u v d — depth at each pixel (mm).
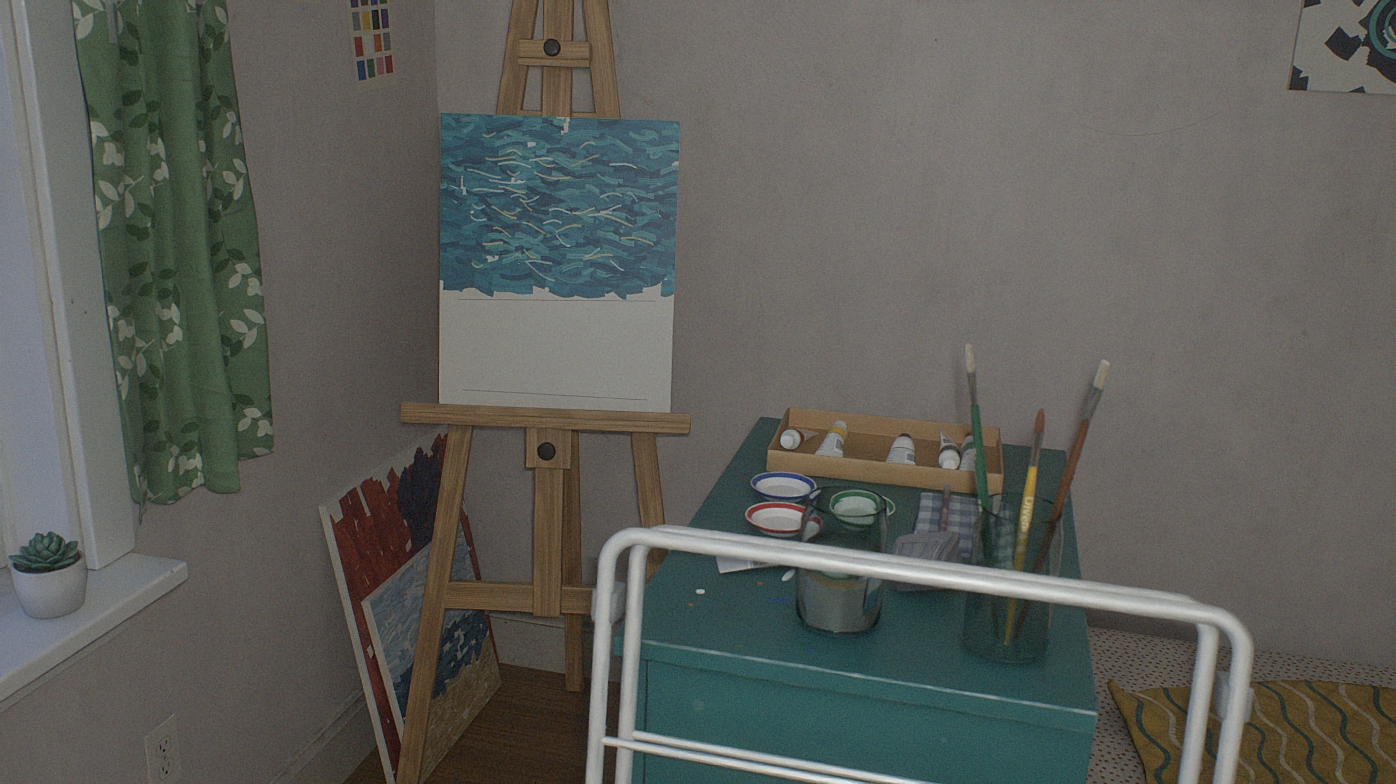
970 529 1365
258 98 1868
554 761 2434
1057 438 2329
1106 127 2146
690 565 1270
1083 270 2227
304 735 2210
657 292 2039
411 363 2468
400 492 2413
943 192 2251
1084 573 2394
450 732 2464
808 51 2239
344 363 2207
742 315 2421
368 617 2251
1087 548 2377
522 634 2761
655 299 2041
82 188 1502
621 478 2597
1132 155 2148
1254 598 2321
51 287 1488
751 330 2425
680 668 1126
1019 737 1057
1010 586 986
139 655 1734
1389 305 2111
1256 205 2120
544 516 2122
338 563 2195
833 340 2387
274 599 2064
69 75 1462
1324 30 1999
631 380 2063
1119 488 2327
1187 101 2100
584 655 2734
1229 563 2314
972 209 2246
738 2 2246
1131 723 1926
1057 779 1060
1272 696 2044
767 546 1037
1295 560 2280
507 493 2681
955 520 1390
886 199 2281
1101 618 2411
